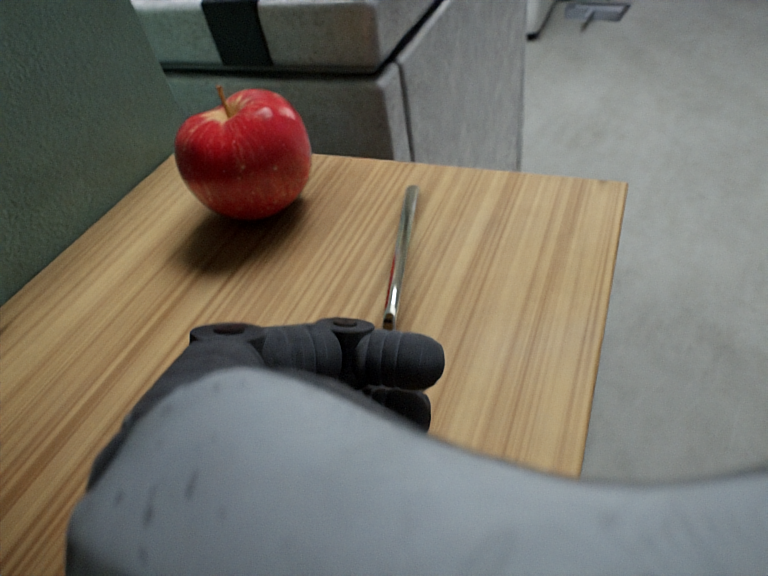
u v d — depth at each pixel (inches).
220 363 3.33
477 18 27.17
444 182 12.87
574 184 11.99
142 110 15.08
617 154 64.52
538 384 8.56
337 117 19.87
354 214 12.57
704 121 66.30
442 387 8.82
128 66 14.42
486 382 8.75
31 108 12.28
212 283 11.67
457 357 9.20
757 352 42.89
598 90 75.85
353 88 18.74
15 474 9.02
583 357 8.78
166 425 2.09
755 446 37.77
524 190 12.14
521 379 8.68
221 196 11.44
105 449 2.36
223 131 11.13
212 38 19.74
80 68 13.19
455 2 23.68
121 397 9.82
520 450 7.84
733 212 54.38
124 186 14.97
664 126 66.98
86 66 13.32
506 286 10.16
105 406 9.73
